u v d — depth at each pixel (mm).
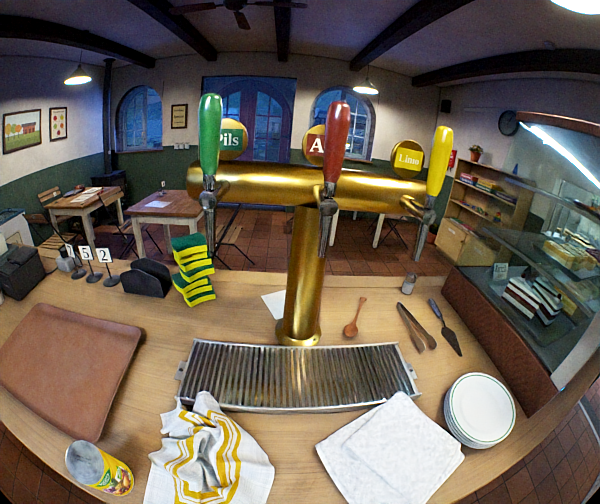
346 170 397
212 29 2029
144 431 271
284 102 3580
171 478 200
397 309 676
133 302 572
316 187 368
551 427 202
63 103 1878
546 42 663
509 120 1890
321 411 368
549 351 316
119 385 338
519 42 936
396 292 757
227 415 348
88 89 2304
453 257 2800
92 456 137
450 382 422
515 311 468
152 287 595
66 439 171
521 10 549
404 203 378
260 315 614
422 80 2920
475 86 2400
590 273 329
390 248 3206
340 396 395
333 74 3184
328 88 3445
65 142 2168
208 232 311
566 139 303
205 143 259
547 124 305
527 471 414
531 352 336
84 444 146
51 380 261
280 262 2617
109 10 984
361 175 392
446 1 825
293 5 1220
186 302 617
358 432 311
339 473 251
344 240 3306
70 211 1719
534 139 1602
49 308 426
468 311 601
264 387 404
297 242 434
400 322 623
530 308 423
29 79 1064
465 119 2773
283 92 3501
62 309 436
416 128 3597
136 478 180
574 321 380
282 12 1485
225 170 366
